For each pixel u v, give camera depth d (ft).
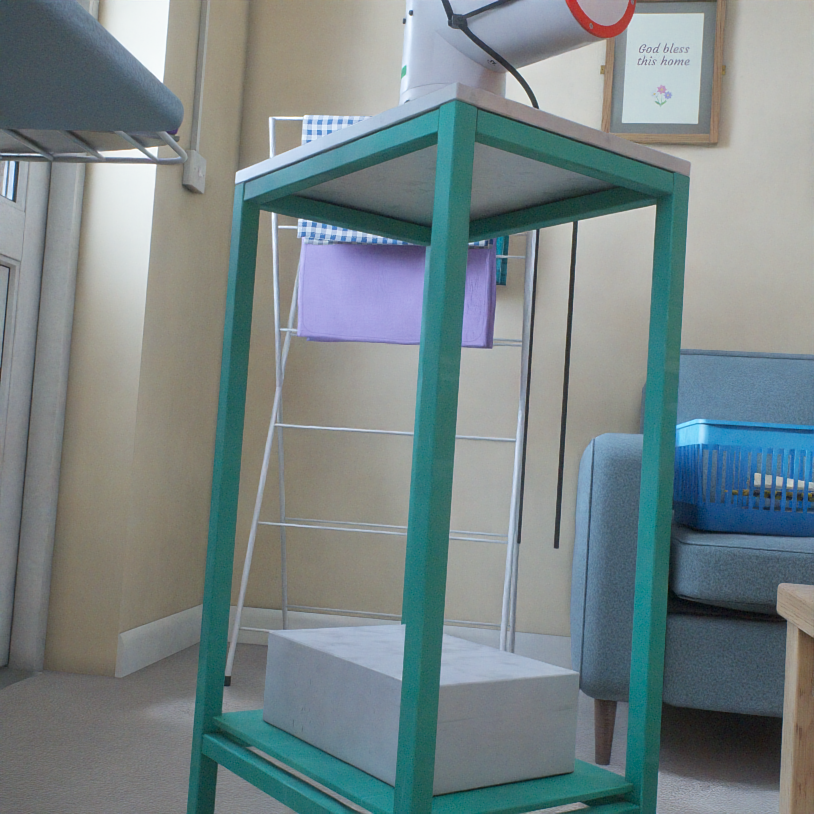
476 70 3.581
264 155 9.526
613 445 6.040
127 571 7.664
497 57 3.467
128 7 7.869
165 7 7.821
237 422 3.912
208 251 8.932
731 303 8.783
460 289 2.895
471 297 7.715
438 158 2.933
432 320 2.891
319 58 9.500
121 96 3.223
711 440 6.134
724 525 6.120
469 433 9.066
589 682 5.975
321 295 7.887
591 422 8.906
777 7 8.876
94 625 7.605
